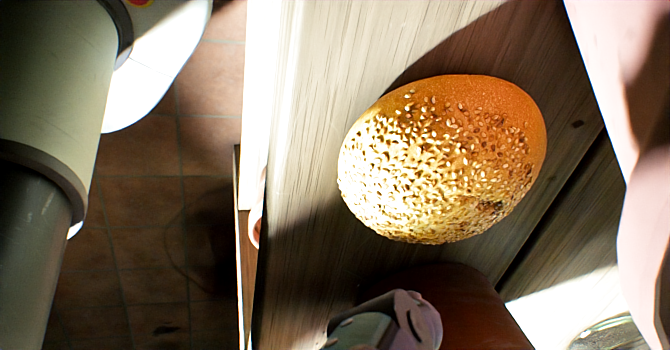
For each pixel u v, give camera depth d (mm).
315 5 155
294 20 159
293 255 244
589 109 207
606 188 247
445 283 256
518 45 178
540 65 186
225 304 1844
